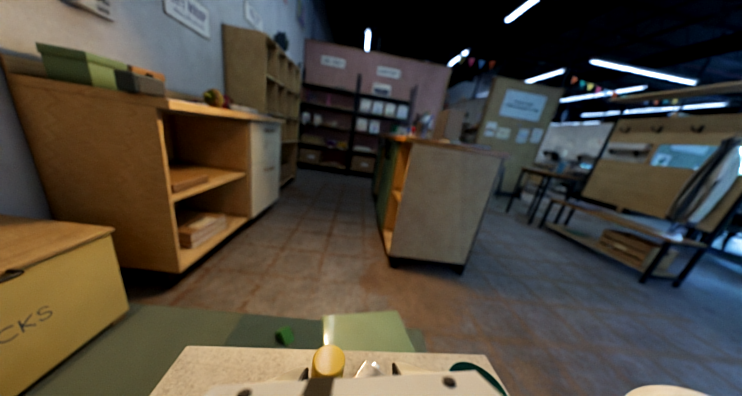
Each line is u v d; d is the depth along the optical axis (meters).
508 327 1.184
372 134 4.272
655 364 1.103
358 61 4.161
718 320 1.572
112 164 0.871
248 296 1.105
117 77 0.741
